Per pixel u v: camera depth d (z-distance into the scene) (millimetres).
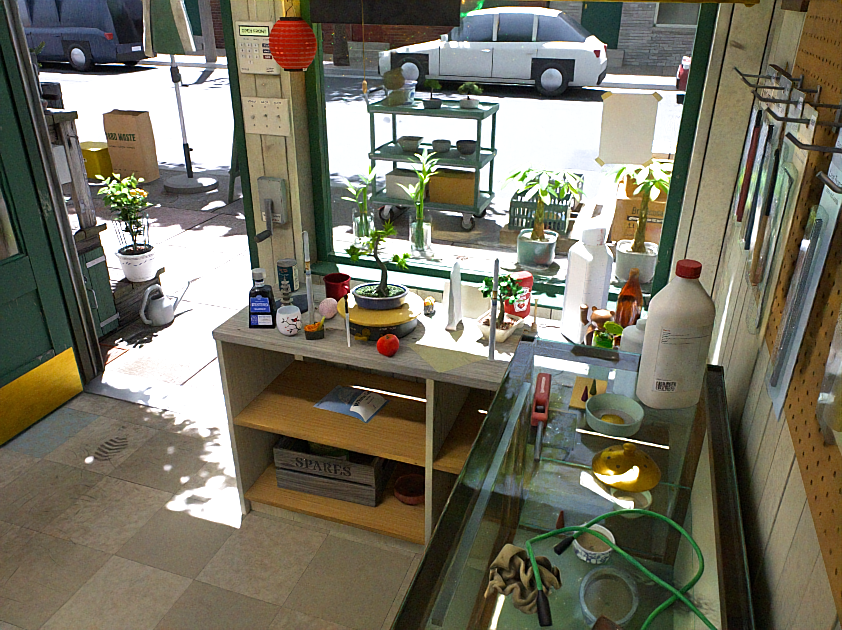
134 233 3564
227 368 2045
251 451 2260
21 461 2540
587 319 1866
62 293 2831
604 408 1196
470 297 2055
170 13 5326
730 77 1661
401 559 2118
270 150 2165
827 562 617
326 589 2009
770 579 898
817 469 687
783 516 884
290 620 1909
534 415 1154
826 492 649
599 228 1776
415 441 2019
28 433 2700
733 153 1730
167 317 3575
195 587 2012
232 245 4714
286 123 2099
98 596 1979
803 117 717
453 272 1922
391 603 1966
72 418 2798
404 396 2243
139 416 2815
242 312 2086
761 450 1064
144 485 2423
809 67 1021
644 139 1908
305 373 2372
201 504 2337
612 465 1022
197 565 2089
